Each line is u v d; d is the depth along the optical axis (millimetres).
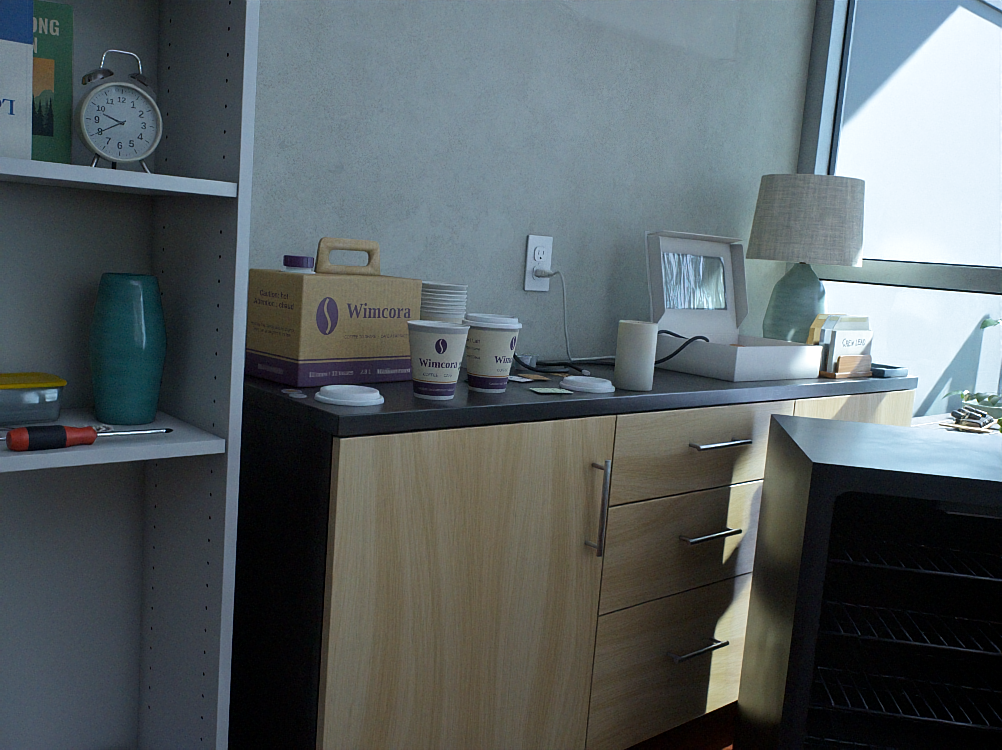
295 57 1568
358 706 1296
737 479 1824
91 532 1420
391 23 1679
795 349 1997
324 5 1589
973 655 1796
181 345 1347
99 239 1365
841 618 1825
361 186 1688
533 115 1929
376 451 1253
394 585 1306
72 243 1342
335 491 1225
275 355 1425
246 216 1216
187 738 1371
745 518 1862
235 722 1457
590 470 1539
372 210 1710
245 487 1410
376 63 1671
